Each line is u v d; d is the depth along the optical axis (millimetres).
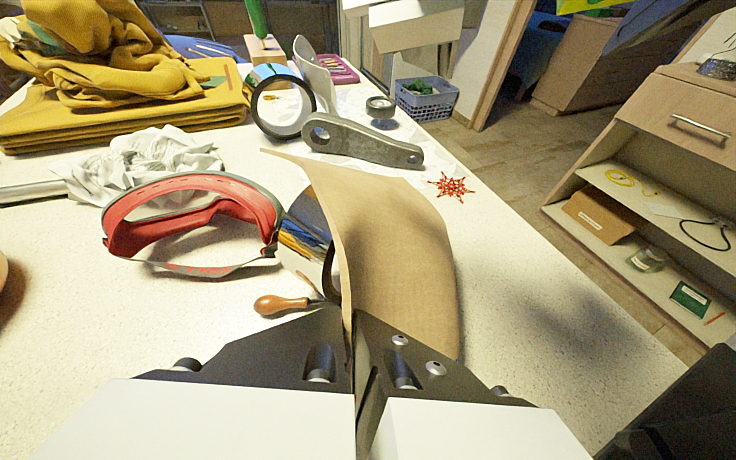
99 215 284
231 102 411
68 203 292
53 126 331
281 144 409
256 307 210
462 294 248
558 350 218
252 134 424
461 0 99
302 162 147
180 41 796
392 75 2096
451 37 117
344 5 110
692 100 756
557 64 2211
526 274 270
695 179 1008
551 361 212
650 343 228
